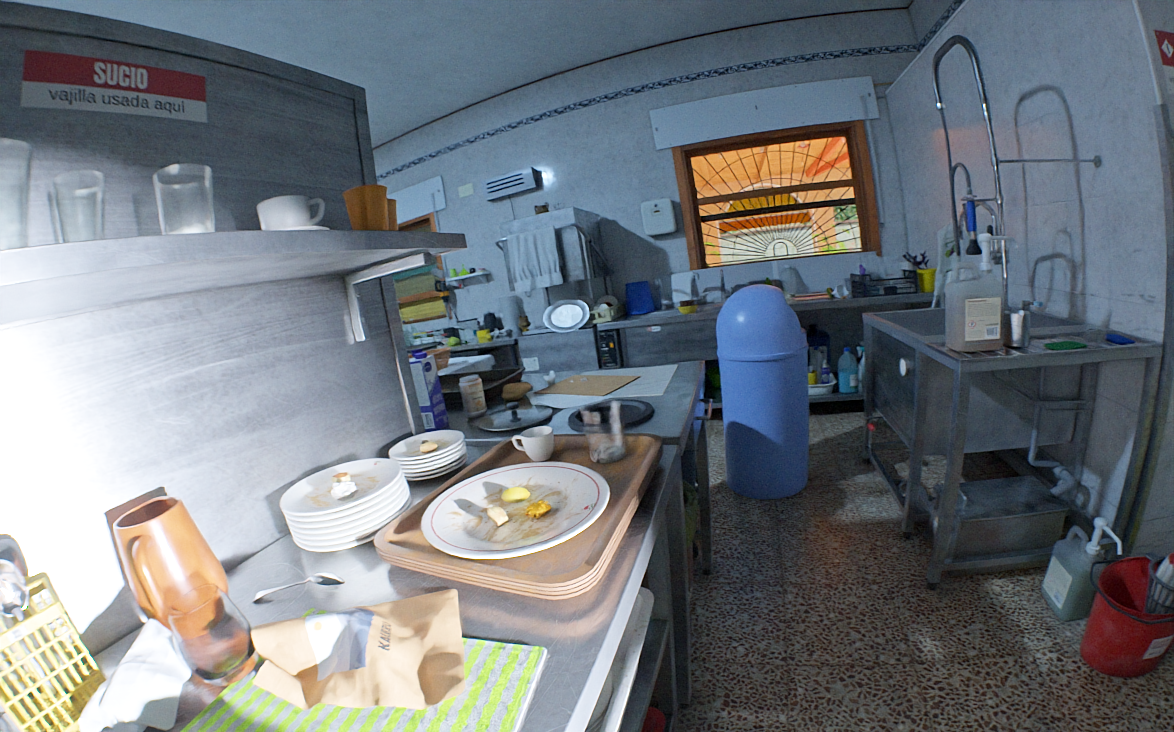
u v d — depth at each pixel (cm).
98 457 41.2
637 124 353.1
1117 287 88.4
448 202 441.9
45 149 32.9
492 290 448.1
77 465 38.4
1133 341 77.3
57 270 23.9
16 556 27.2
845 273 317.2
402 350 99.8
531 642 39.4
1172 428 68.9
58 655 28.0
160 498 44.1
